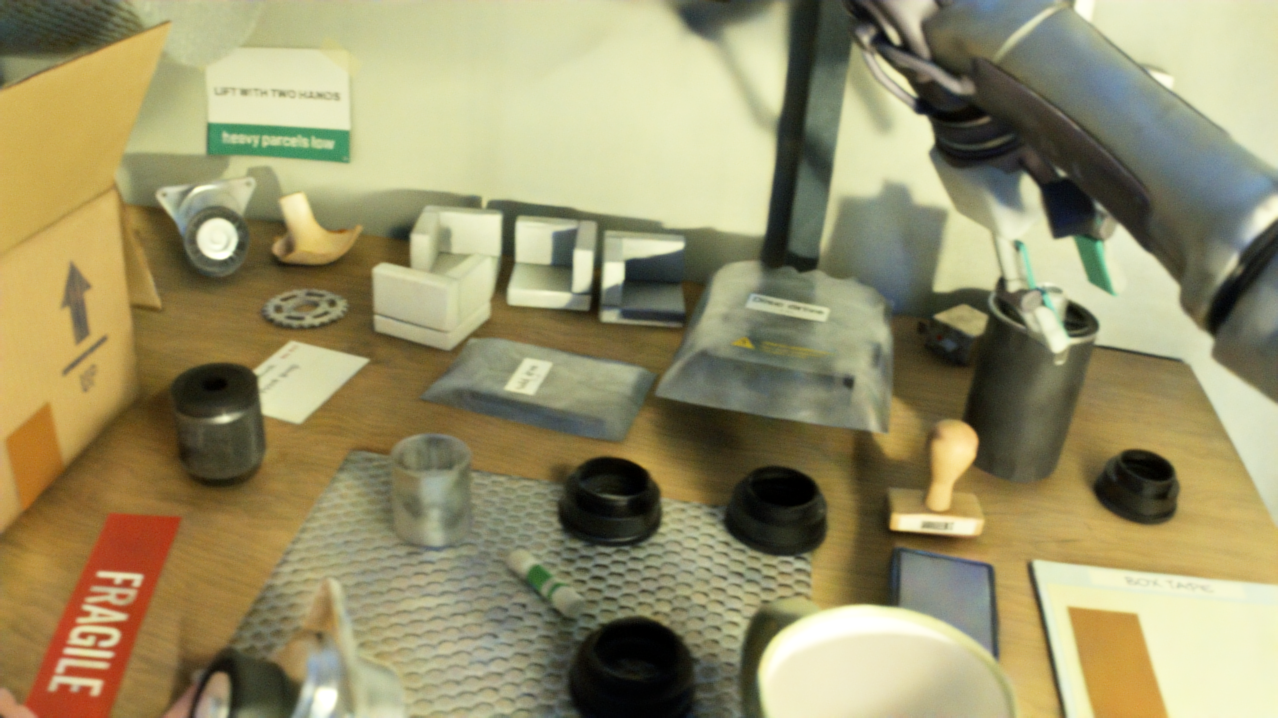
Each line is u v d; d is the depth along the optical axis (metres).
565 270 0.935
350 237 0.934
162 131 1.030
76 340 0.633
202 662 0.508
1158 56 0.807
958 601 0.581
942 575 0.602
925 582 0.595
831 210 0.932
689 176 0.945
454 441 0.620
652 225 0.973
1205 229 0.331
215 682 0.438
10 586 0.535
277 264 0.943
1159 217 0.352
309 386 0.756
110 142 0.602
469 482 0.609
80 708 0.465
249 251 0.965
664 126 0.929
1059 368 0.654
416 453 0.618
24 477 0.590
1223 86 0.803
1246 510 0.694
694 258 0.980
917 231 0.924
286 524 0.616
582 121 0.941
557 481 0.680
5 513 0.575
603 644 0.524
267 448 0.685
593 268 0.931
